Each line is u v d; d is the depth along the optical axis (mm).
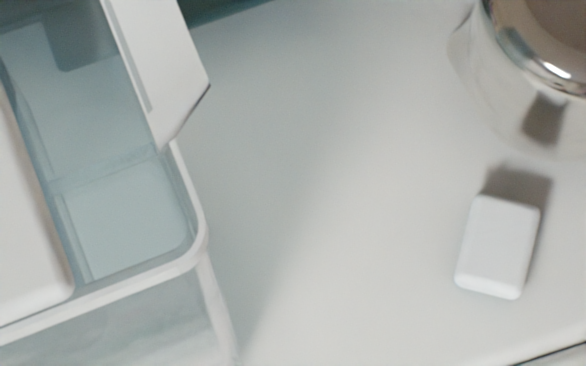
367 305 569
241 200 582
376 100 592
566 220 576
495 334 565
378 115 590
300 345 566
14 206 327
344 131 589
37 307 324
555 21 496
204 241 340
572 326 565
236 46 600
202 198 583
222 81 596
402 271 572
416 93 592
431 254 574
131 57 349
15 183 329
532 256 572
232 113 592
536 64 497
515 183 580
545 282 569
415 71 594
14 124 335
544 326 565
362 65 596
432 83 593
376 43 598
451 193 580
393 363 563
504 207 563
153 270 336
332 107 591
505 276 556
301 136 589
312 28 601
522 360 567
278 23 602
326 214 580
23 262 324
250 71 597
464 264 558
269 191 583
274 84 595
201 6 575
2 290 322
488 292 562
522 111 535
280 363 564
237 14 604
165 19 350
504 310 567
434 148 585
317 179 584
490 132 586
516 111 539
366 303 570
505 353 563
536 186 580
